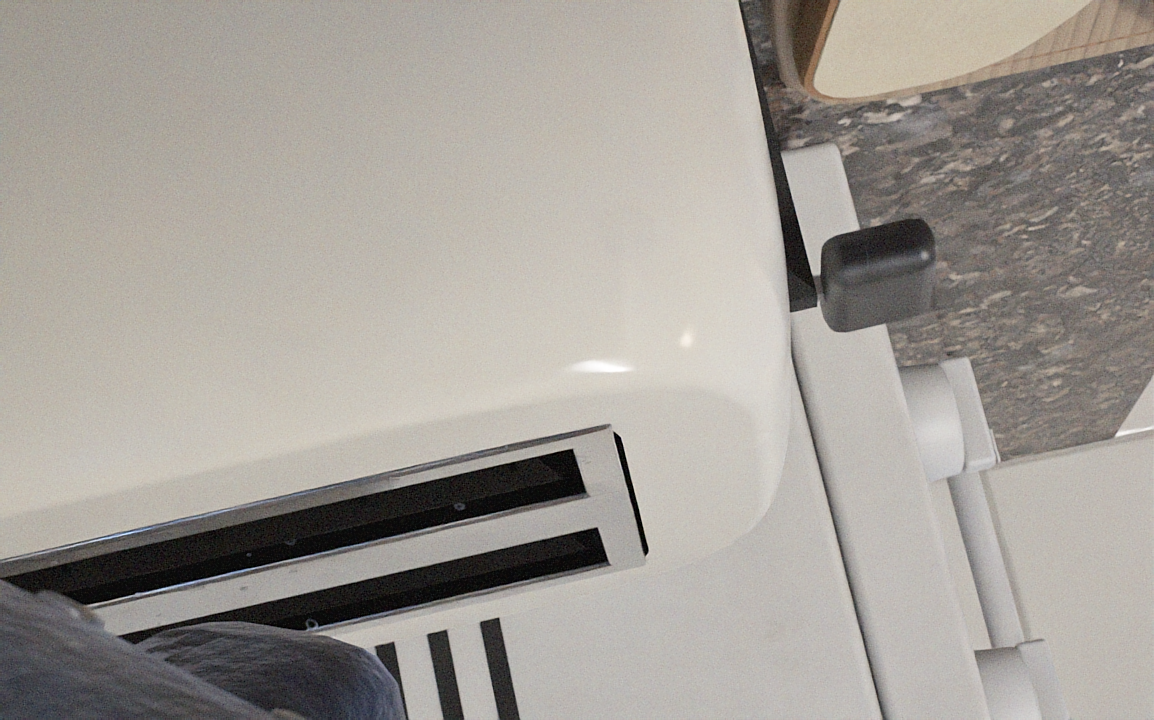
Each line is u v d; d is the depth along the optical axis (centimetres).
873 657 73.3
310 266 40.6
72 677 6.4
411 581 51.7
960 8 67.1
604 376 40.7
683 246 41.3
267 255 40.6
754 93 44.9
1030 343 109.1
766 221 43.3
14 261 40.9
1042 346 109.9
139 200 41.0
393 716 12.0
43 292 40.8
